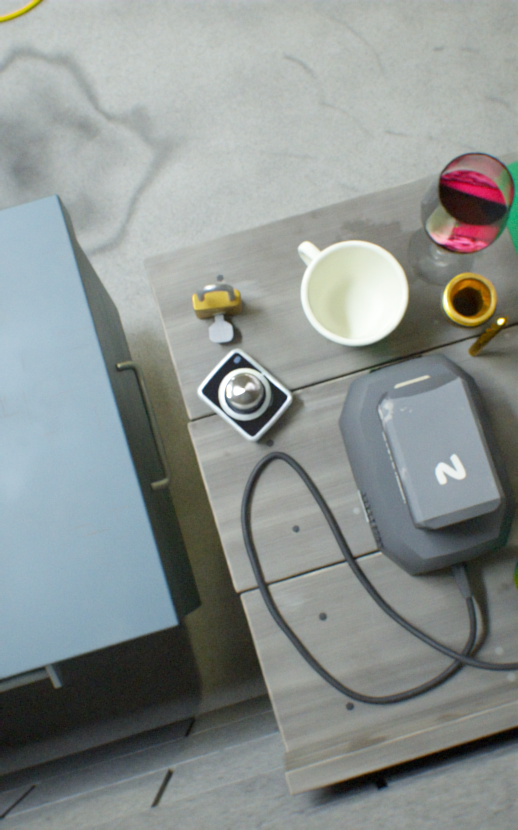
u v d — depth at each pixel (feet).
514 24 6.394
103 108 6.332
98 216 6.232
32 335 4.046
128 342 6.116
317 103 6.327
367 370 3.287
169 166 6.275
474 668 3.149
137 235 6.212
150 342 6.116
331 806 2.867
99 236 6.213
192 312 3.315
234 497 3.228
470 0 6.419
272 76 6.355
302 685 3.145
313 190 6.246
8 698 5.821
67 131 6.312
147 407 4.680
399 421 2.855
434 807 2.556
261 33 6.397
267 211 6.229
